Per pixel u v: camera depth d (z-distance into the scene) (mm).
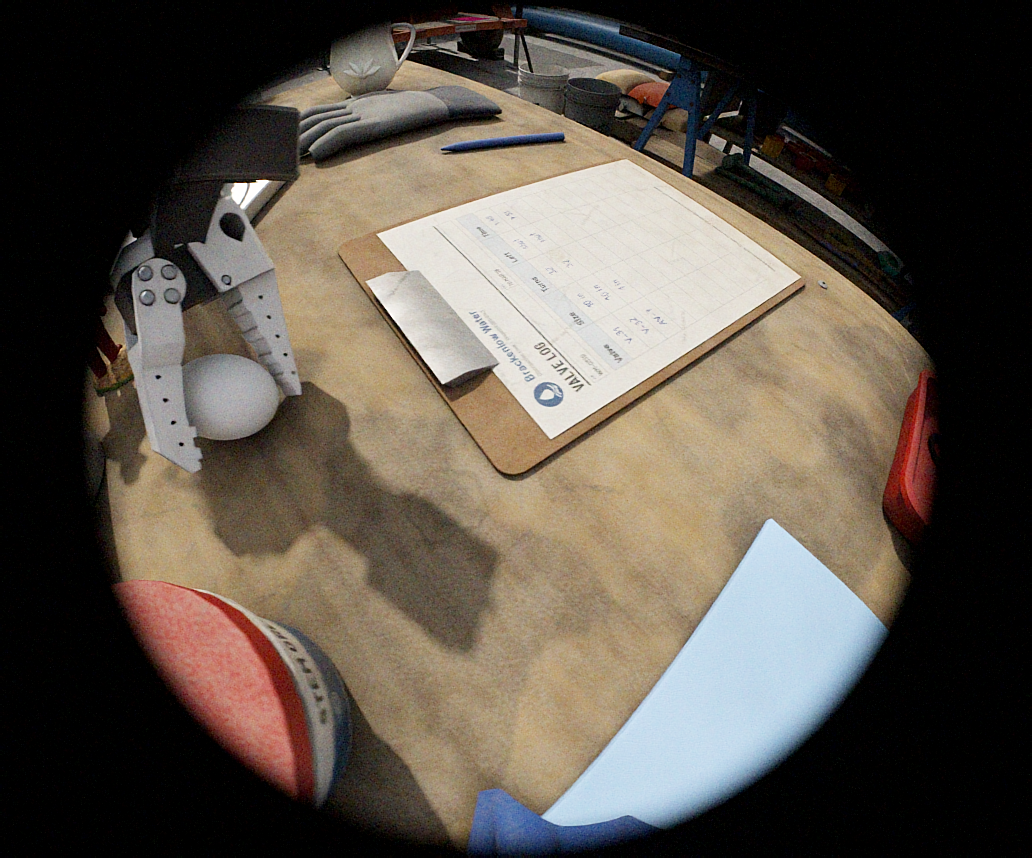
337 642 149
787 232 1295
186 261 139
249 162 95
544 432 200
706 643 152
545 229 288
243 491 178
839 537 182
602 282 261
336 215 294
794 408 222
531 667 149
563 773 130
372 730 134
